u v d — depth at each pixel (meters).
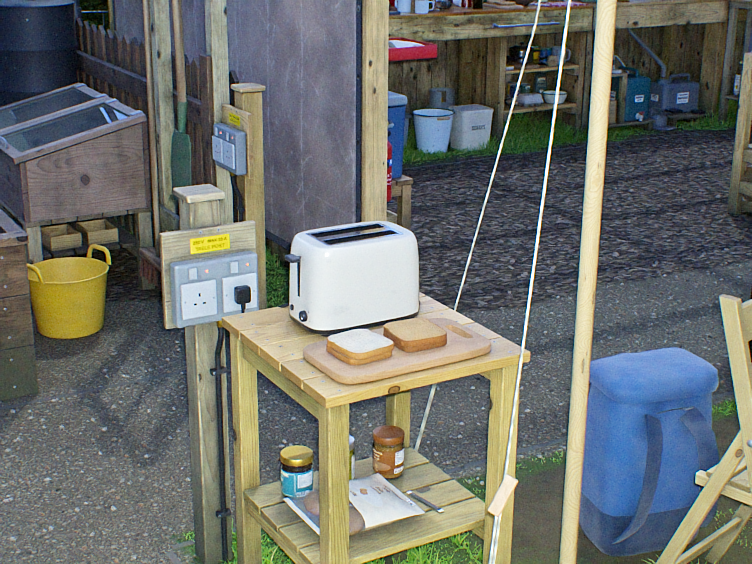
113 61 5.426
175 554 3.012
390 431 2.693
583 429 2.568
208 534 2.931
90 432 3.676
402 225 5.079
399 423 2.819
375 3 4.234
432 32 7.127
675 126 8.460
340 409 2.195
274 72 4.956
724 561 3.004
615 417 2.889
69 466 3.461
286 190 5.043
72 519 3.163
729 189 6.712
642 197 6.519
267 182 5.199
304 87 4.735
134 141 4.750
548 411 3.853
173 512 3.213
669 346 4.408
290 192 5.012
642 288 5.043
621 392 2.851
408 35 7.048
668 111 8.266
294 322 2.526
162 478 3.396
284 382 2.371
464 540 3.039
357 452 3.562
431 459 3.523
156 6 4.546
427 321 2.414
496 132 7.655
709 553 2.992
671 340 4.467
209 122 4.192
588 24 7.714
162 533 3.109
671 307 4.818
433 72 8.000
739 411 2.375
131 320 4.619
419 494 2.630
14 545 3.046
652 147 7.779
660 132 8.258
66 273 4.605
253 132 4.116
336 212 4.667
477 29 7.286
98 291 4.417
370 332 2.352
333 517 2.260
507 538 2.517
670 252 5.544
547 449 3.593
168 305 2.675
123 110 4.865
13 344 3.860
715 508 2.962
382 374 2.235
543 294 4.957
